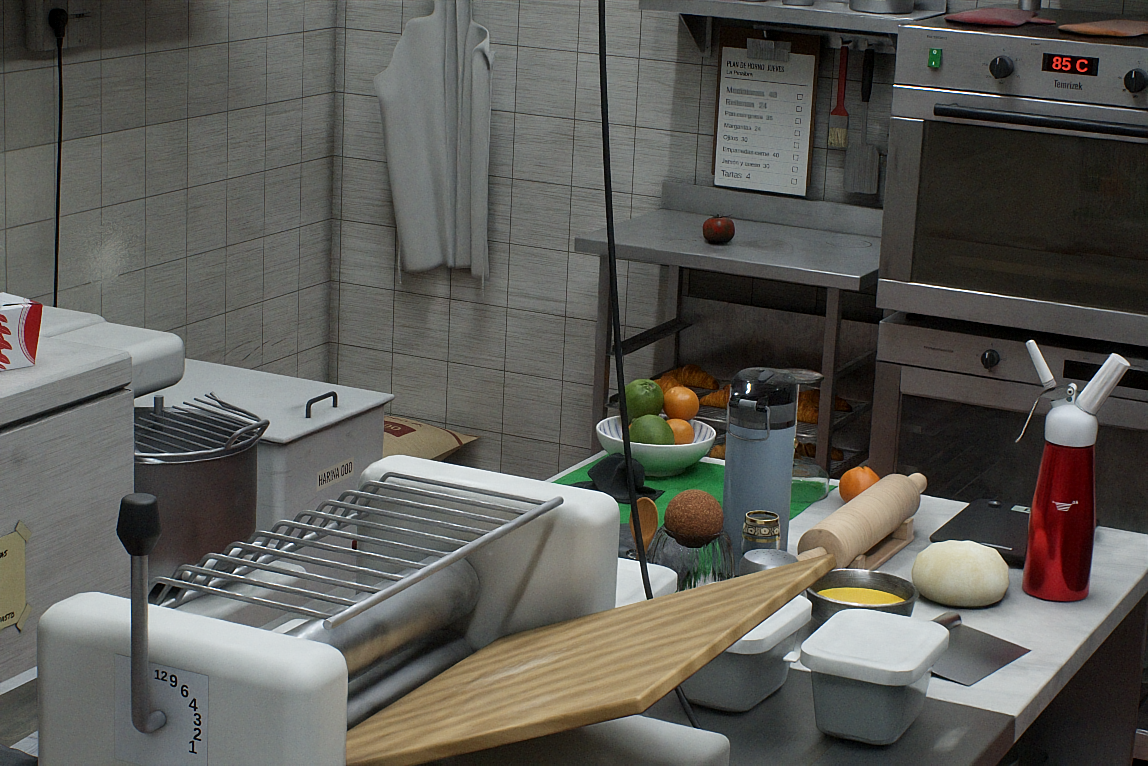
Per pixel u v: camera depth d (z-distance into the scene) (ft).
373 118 18.690
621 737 6.674
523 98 18.085
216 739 5.661
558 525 6.859
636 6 17.534
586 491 6.971
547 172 18.119
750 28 17.181
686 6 16.610
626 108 17.729
